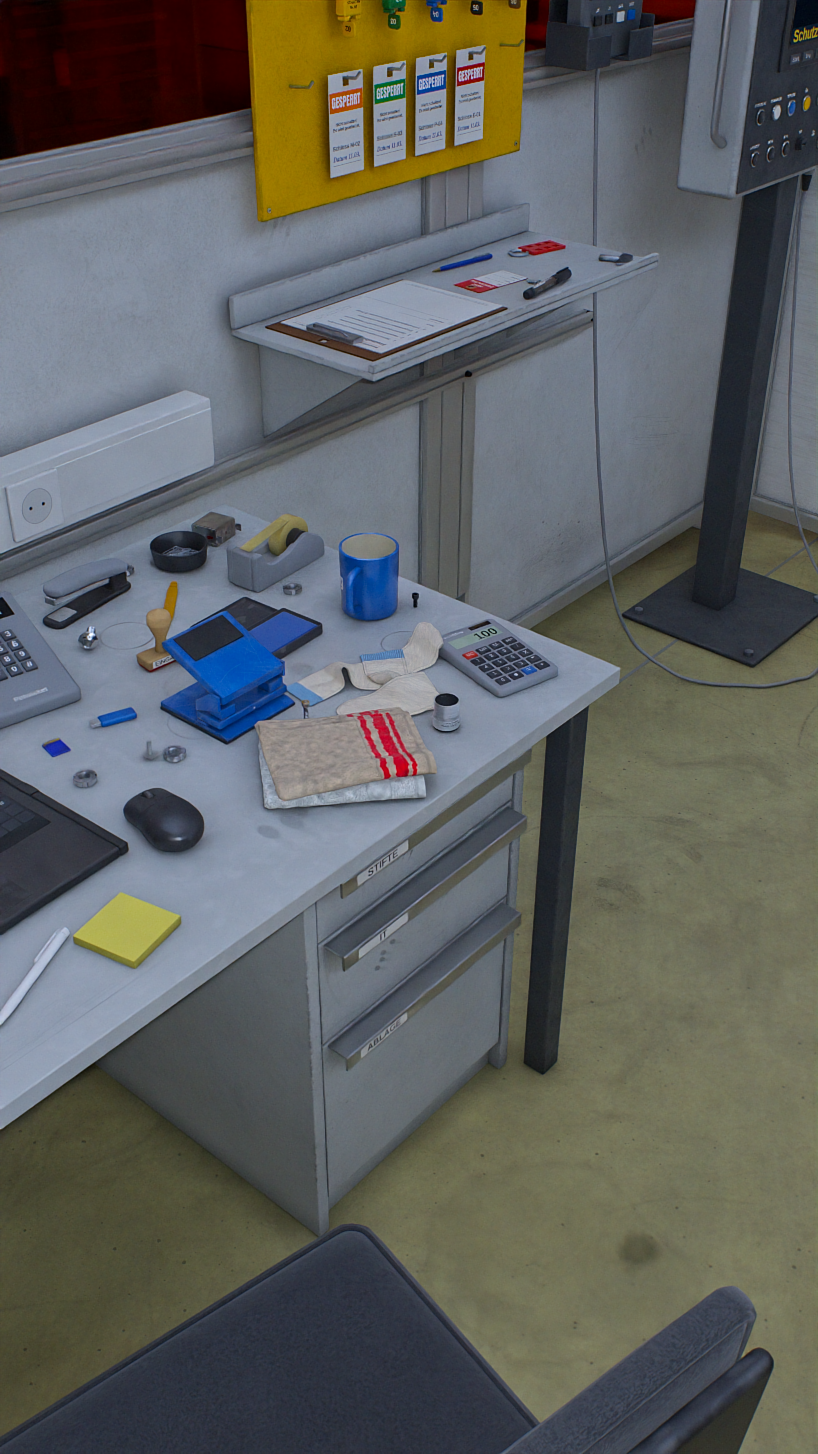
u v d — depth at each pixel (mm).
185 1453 1273
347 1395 1328
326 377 2216
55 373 2029
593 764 2954
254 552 2054
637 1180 2090
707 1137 2156
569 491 3231
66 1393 1811
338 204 2336
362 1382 1337
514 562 3163
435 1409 1314
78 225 1967
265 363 2293
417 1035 2007
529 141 2656
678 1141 2150
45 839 1531
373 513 2710
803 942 2514
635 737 3037
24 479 1954
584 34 2453
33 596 2005
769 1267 1971
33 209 1904
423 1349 1364
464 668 1838
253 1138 2006
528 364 2921
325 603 1996
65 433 2082
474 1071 2247
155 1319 1898
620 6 2521
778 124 2753
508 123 2493
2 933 1432
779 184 2909
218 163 2114
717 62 2636
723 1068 2270
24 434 2027
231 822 1584
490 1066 2270
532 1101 2211
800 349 3547
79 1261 1970
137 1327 1888
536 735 1752
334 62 2132
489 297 2366
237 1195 2062
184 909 1464
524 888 2628
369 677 1819
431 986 1916
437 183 2475
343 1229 1486
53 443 2025
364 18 2145
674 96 2967
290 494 2509
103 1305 1914
